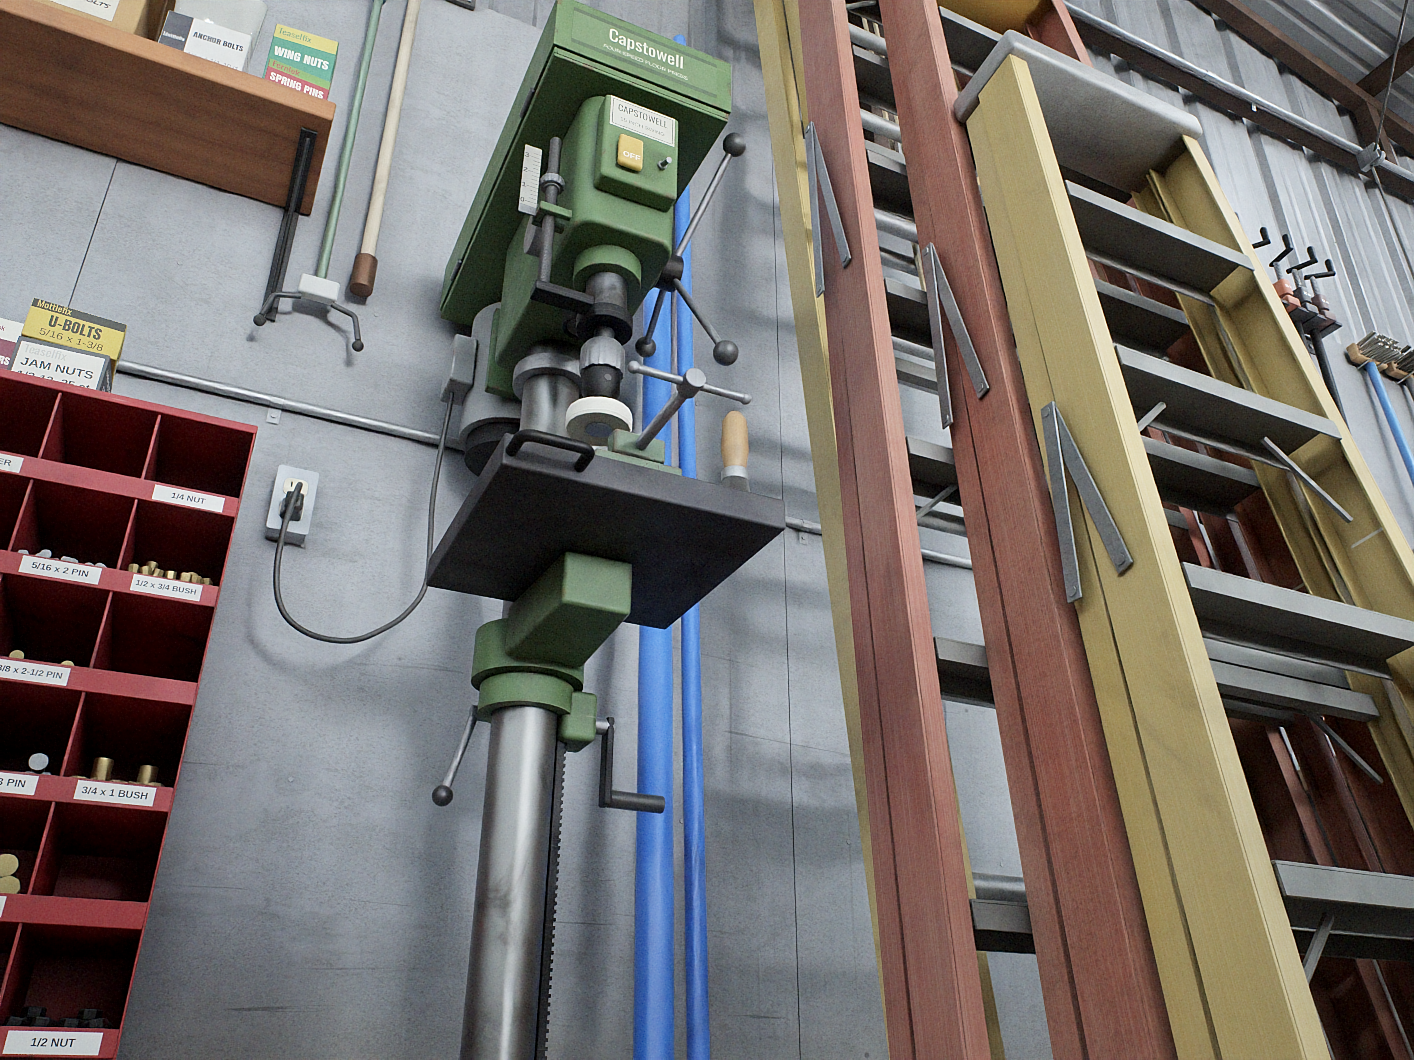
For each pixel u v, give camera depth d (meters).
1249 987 0.901
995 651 1.305
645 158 1.417
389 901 1.514
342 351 1.833
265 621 1.596
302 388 1.774
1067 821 1.117
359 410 1.802
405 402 1.845
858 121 1.874
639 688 1.607
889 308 1.703
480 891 1.253
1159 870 1.024
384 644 1.659
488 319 1.797
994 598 1.332
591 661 1.798
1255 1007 0.892
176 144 1.768
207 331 1.743
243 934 1.421
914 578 1.345
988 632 1.326
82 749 1.300
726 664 1.909
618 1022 1.581
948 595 2.203
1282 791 1.484
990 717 2.120
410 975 1.487
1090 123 1.738
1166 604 1.085
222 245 1.817
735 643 1.935
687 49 1.540
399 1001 1.468
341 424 1.778
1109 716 1.130
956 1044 1.047
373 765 1.579
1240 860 0.938
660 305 1.634
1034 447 1.360
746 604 1.979
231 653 1.558
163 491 1.305
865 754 1.334
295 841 1.493
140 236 1.760
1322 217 3.850
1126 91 1.710
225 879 1.438
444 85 2.176
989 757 2.078
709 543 1.205
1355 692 1.329
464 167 2.112
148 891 1.389
